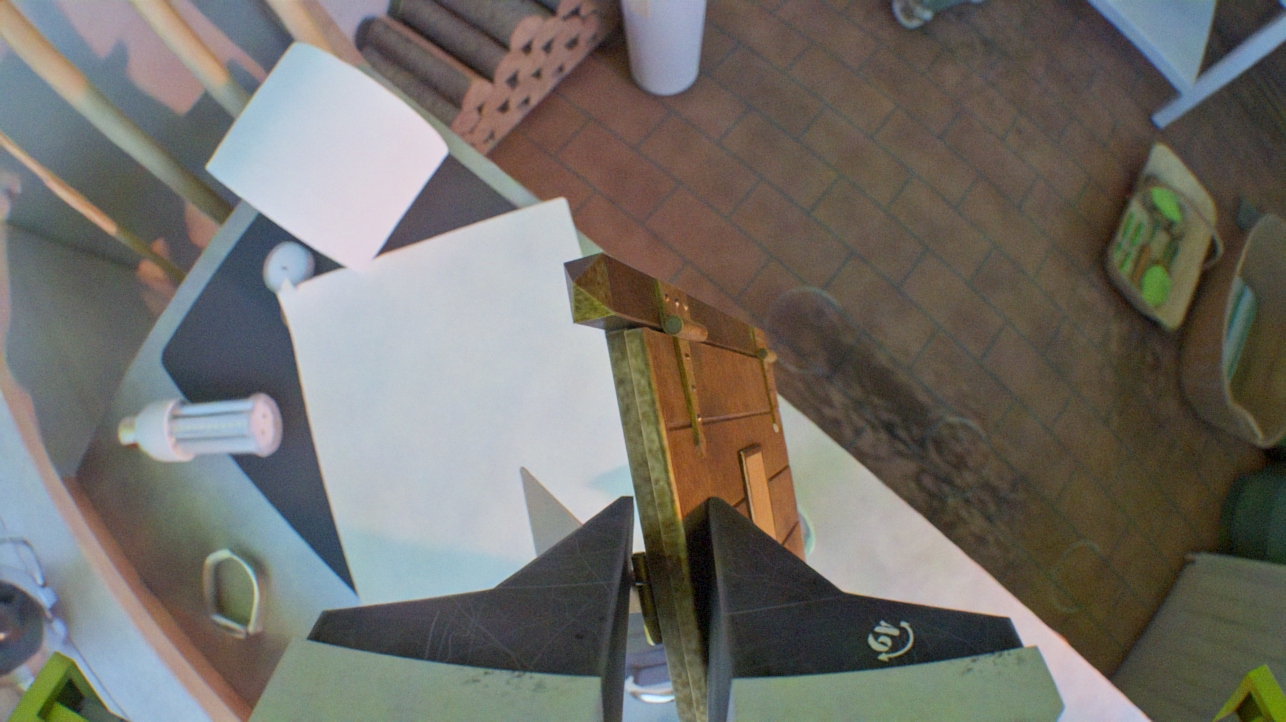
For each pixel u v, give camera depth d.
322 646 0.068
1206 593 1.006
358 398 0.446
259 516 0.441
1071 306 1.278
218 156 0.344
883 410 1.270
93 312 0.766
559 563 0.098
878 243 1.311
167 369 0.456
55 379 0.569
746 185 1.335
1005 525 1.229
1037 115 1.335
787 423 0.437
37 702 0.053
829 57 1.366
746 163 1.340
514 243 0.455
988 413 1.260
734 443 0.155
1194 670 0.879
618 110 1.365
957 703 0.059
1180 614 1.048
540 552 0.218
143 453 0.451
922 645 0.071
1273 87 1.331
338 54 0.734
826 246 1.314
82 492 0.444
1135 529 1.207
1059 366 1.264
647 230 1.330
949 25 1.370
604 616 0.082
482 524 0.433
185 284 0.467
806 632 0.076
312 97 0.337
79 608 0.334
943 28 1.369
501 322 0.449
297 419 0.447
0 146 0.568
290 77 0.340
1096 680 0.399
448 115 1.105
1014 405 1.259
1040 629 0.409
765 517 0.166
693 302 0.147
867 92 1.353
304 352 0.452
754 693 0.064
